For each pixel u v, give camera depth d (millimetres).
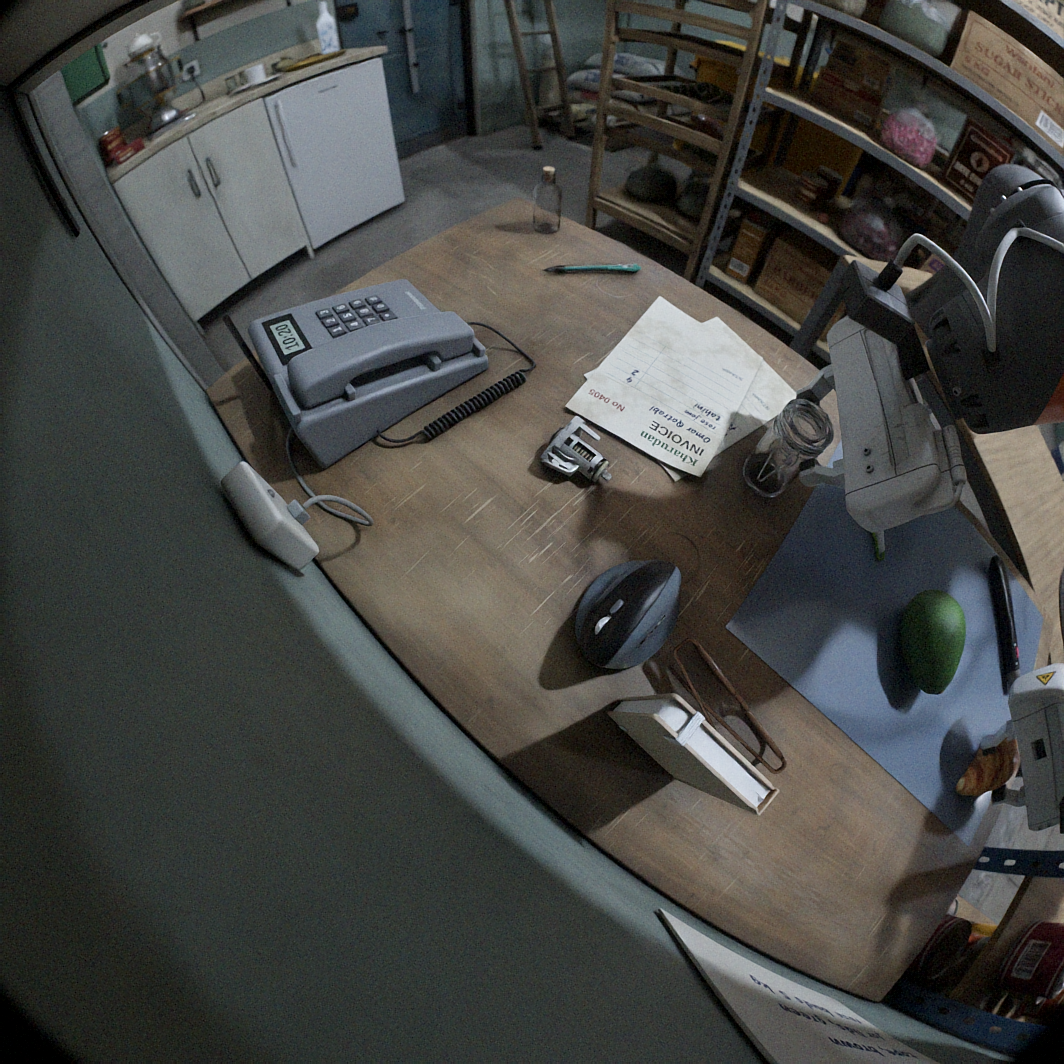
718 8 1662
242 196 1244
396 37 1494
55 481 62
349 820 84
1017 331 149
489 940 74
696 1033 63
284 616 176
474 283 522
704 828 279
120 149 775
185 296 1343
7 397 50
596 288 523
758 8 607
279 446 416
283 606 186
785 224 1401
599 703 324
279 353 378
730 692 294
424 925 65
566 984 70
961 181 635
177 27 624
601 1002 67
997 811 240
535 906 112
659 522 390
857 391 291
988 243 156
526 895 116
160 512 120
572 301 510
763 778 178
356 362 347
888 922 210
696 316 508
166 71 698
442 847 110
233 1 702
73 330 111
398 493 396
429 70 1819
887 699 315
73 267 138
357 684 194
